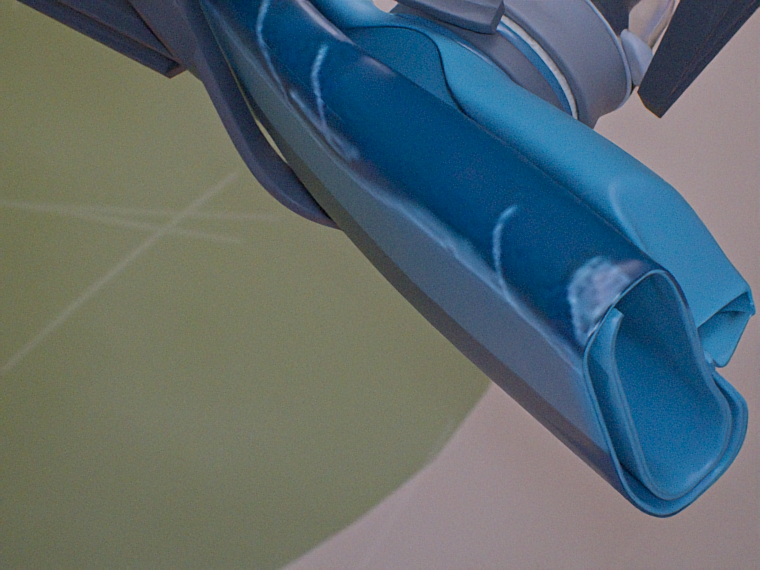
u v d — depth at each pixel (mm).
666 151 848
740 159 849
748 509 776
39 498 760
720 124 856
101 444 772
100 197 822
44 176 824
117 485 765
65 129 835
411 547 761
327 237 820
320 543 759
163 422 778
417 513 767
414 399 789
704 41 461
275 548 757
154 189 825
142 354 791
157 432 776
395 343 800
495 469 778
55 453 769
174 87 848
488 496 772
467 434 784
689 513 774
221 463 772
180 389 785
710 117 858
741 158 849
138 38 430
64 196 821
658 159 846
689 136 853
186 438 776
